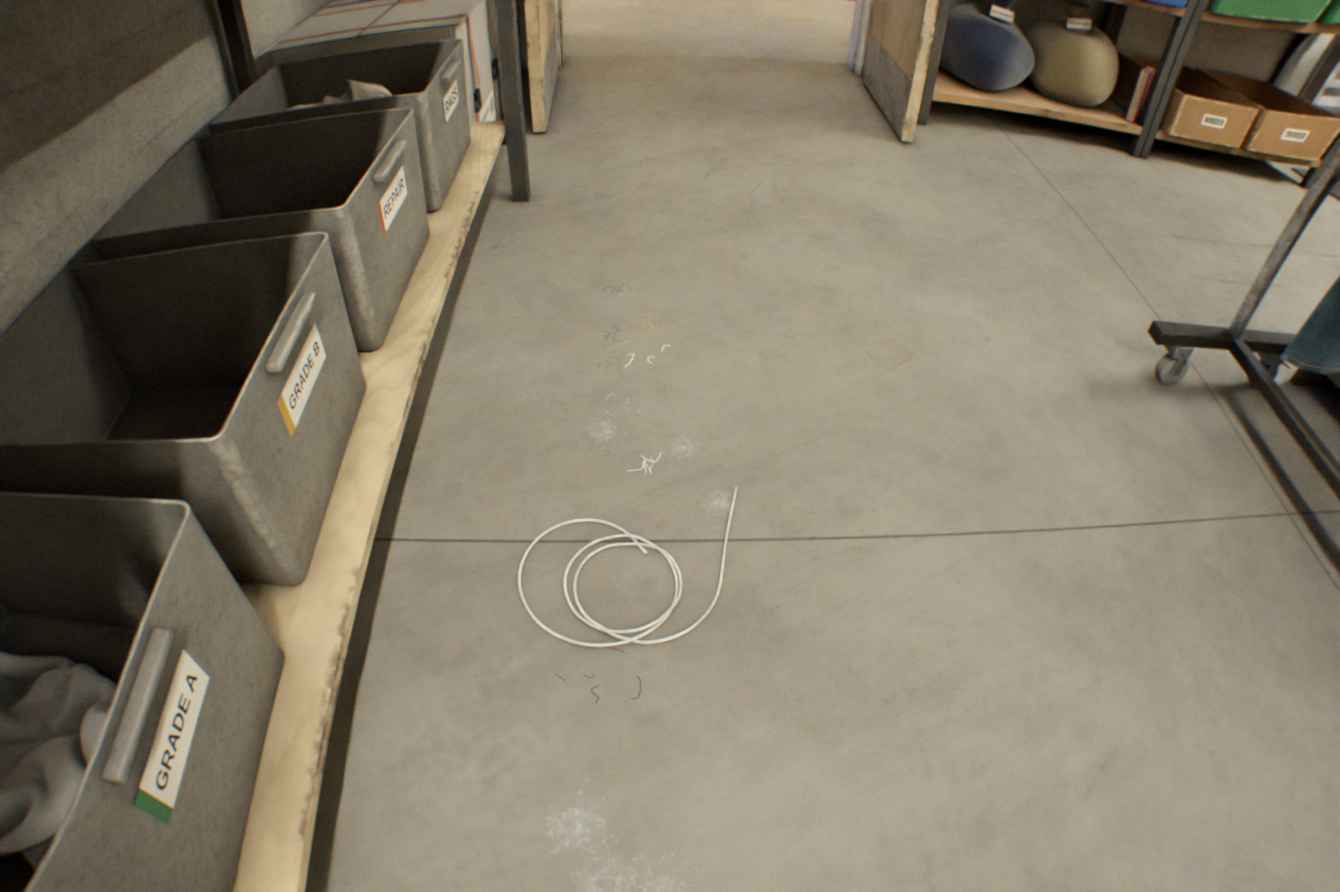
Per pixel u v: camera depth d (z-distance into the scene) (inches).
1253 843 27.63
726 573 39.56
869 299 57.26
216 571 21.56
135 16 41.14
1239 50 87.52
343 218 33.26
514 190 66.40
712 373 50.65
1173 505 42.89
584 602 38.16
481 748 32.40
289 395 27.62
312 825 22.61
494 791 30.98
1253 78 90.50
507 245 61.86
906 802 30.70
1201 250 68.27
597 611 37.80
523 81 91.77
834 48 106.37
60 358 30.57
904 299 57.47
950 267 61.21
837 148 77.54
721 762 32.29
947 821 29.93
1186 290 61.89
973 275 60.54
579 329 53.79
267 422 25.75
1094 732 32.47
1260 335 48.11
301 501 28.99
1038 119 91.06
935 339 54.00
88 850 13.76
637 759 32.34
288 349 26.19
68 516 20.85
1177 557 39.94
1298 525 41.51
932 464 45.20
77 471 23.00
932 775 31.56
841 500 43.13
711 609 38.00
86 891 13.61
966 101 81.74
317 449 30.79
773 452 45.70
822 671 35.54
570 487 43.50
